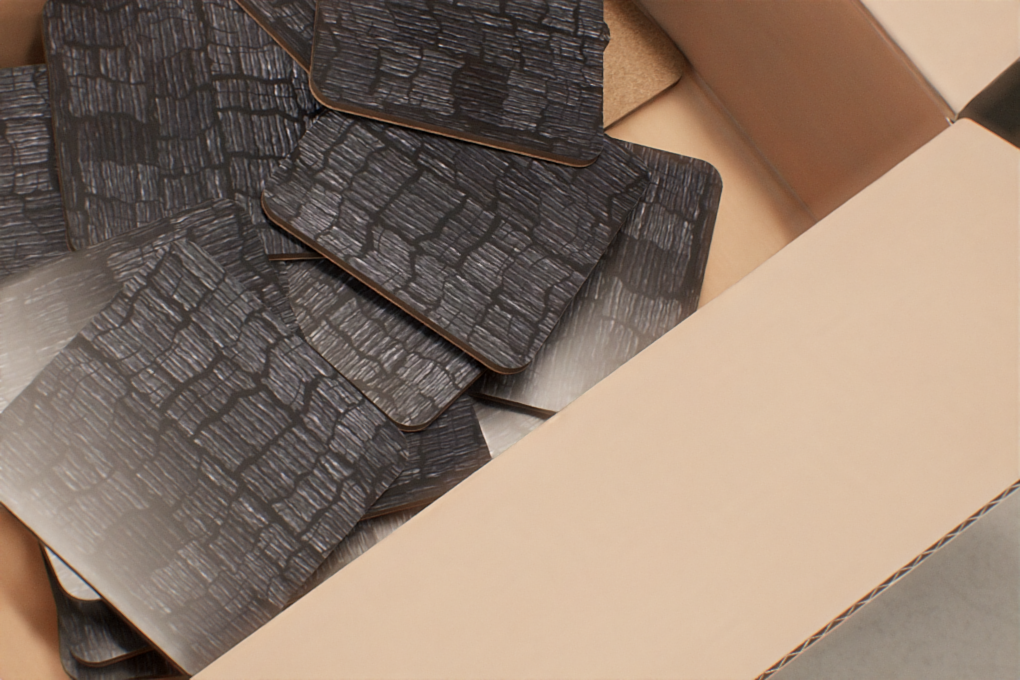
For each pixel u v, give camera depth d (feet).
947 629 2.469
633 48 2.618
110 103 2.406
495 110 2.470
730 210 2.592
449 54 2.491
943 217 2.021
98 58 2.428
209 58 2.462
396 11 2.500
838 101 2.331
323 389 2.311
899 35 2.131
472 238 2.406
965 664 2.457
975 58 2.106
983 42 2.103
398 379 2.353
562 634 1.836
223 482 2.256
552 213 2.449
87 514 2.212
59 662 2.444
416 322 2.387
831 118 2.373
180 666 2.193
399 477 2.332
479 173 2.448
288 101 2.460
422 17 2.507
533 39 2.541
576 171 2.484
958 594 2.480
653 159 2.564
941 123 2.150
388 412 2.334
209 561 2.230
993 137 2.071
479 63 2.498
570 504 1.937
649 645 1.797
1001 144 2.060
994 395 1.855
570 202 2.462
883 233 2.034
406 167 2.426
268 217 2.386
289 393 2.300
